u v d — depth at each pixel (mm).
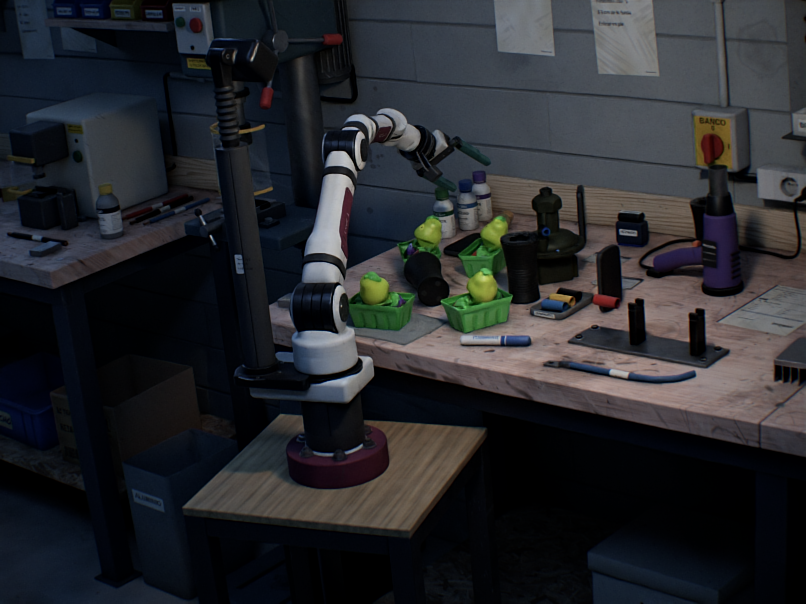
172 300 4485
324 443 2682
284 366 2699
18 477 4651
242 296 2640
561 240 3069
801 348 2537
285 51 3539
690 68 3175
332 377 2645
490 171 3598
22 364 4687
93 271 3793
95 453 3877
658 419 2517
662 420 2512
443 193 3420
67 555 4147
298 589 3055
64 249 3852
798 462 2397
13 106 4746
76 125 4010
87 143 4011
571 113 3405
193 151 4251
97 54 4410
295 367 2679
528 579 3389
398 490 2633
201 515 2647
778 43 3024
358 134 2793
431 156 3130
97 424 3873
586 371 2663
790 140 3063
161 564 3879
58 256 3803
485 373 2741
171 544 3824
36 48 4588
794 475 2408
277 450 2838
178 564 3830
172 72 4194
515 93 3491
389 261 3340
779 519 2454
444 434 2825
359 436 2699
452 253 3318
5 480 4638
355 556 3469
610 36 3281
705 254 2921
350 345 2656
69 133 4039
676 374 2606
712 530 3114
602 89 3334
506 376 2710
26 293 3854
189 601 3854
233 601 3757
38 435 4312
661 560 3030
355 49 3767
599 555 3084
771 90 3062
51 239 3903
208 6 3391
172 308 4495
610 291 2909
